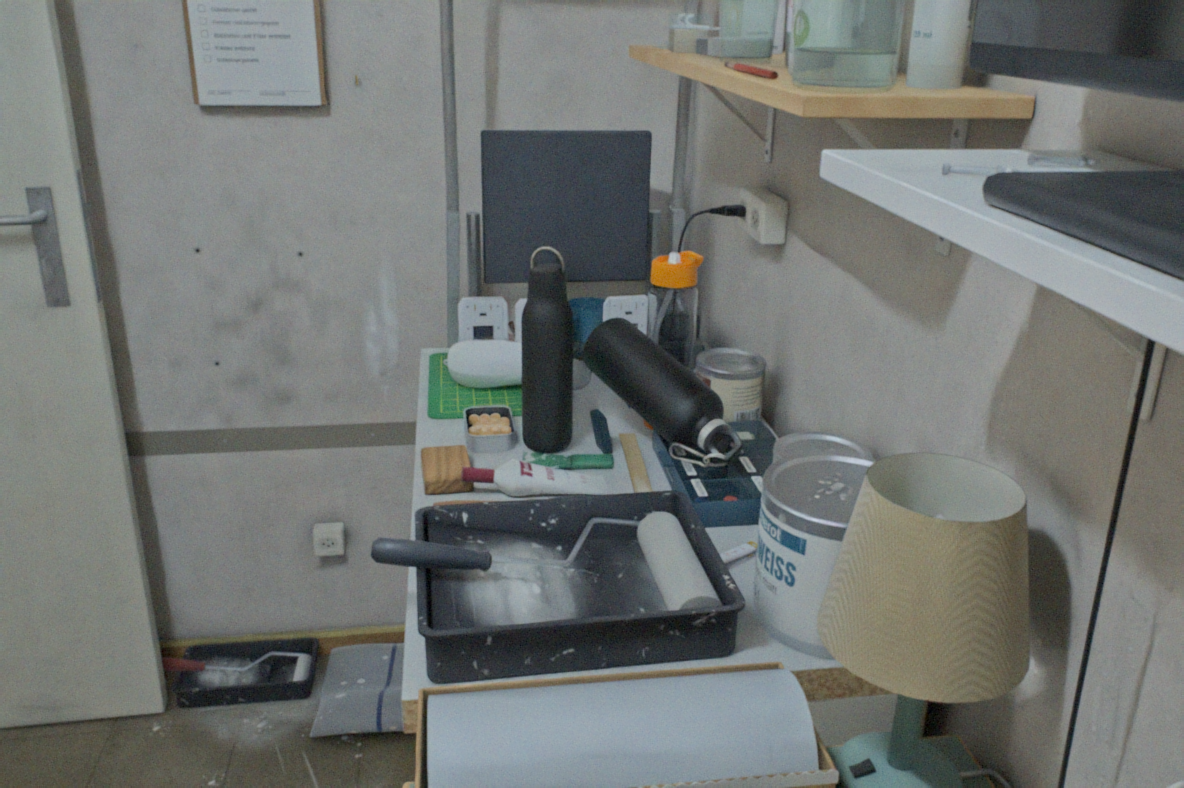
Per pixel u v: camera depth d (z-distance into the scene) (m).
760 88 0.917
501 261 1.815
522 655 0.945
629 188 1.799
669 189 2.029
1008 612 0.761
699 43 1.331
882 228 1.142
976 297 0.943
